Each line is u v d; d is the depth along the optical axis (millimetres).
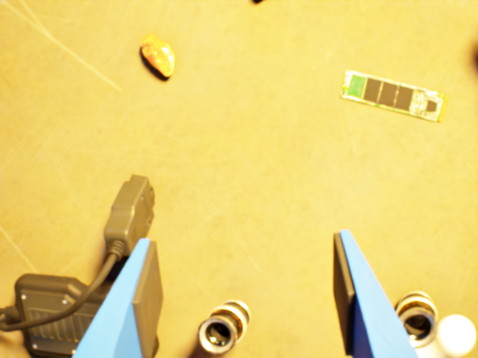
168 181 517
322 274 490
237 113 497
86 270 544
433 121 458
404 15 456
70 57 531
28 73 544
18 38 544
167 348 530
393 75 463
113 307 148
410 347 125
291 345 501
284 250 496
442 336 435
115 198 479
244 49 491
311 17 475
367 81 466
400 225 471
